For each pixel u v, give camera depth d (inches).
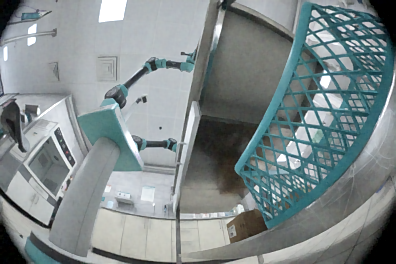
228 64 19.00
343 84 89.18
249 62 18.84
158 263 44.60
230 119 16.09
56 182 48.14
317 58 3.37
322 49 68.81
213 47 15.35
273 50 17.44
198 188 25.20
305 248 15.79
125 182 106.24
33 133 34.19
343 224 10.98
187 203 29.64
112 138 24.38
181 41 71.16
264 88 21.68
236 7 11.87
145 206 92.53
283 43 16.51
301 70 19.37
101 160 19.61
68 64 63.42
